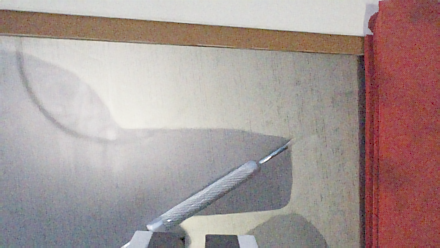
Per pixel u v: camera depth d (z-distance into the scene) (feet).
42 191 0.575
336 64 0.745
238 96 0.678
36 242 0.570
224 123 0.669
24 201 0.567
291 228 0.705
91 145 0.598
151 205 0.625
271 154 0.678
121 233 0.609
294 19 0.698
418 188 0.732
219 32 0.658
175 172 0.639
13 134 0.564
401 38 0.723
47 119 0.579
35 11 0.564
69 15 0.582
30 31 0.565
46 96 0.580
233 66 0.677
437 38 0.747
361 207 0.755
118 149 0.611
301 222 0.712
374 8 0.755
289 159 0.707
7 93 0.563
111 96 0.610
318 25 0.714
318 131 0.728
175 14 0.628
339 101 0.745
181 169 0.643
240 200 0.675
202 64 0.659
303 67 0.721
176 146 0.641
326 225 0.729
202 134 0.656
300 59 0.720
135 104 0.621
